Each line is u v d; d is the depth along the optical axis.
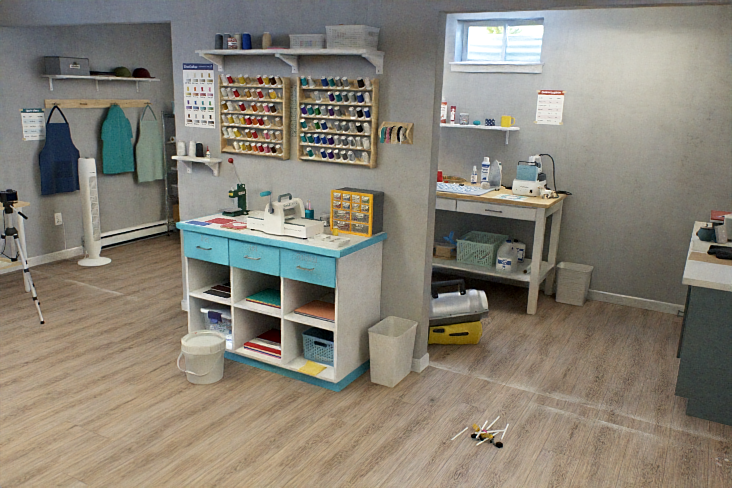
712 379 3.318
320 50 3.474
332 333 4.041
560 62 5.068
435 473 2.826
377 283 3.785
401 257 3.738
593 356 4.152
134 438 3.028
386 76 3.547
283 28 3.822
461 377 3.786
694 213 4.809
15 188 5.515
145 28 6.483
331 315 3.567
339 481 2.747
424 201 3.588
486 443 3.081
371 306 3.759
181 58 4.276
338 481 2.746
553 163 5.158
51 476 2.718
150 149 6.685
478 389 3.639
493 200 4.846
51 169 5.710
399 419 3.280
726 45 4.488
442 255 5.430
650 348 4.315
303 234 3.480
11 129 5.406
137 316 4.605
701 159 4.711
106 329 4.346
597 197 5.138
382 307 3.877
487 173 5.456
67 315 4.581
